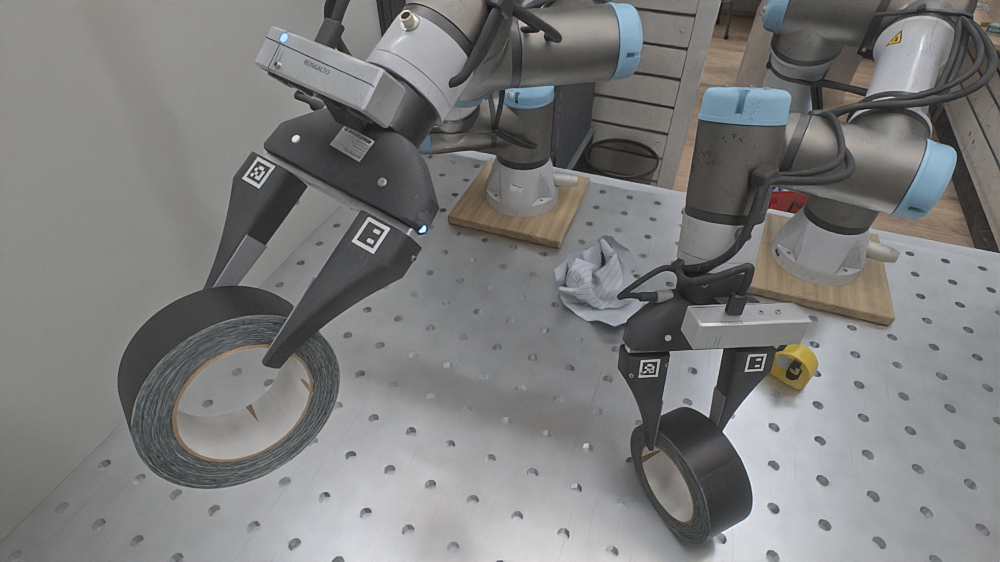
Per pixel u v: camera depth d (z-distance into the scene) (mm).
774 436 642
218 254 355
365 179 336
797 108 669
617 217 950
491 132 805
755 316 411
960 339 752
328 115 361
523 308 790
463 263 861
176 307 328
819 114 469
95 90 531
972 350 738
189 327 308
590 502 583
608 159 2114
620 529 563
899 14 510
